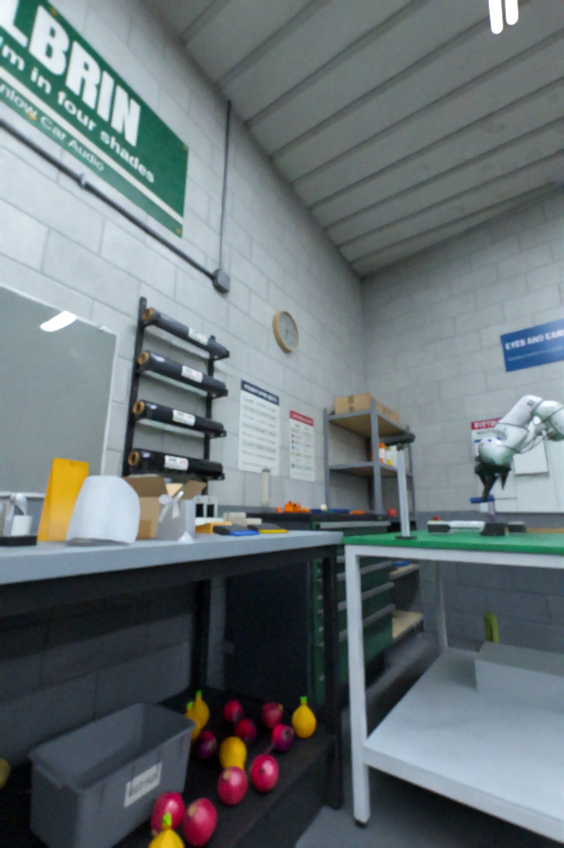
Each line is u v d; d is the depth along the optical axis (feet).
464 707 4.898
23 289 4.401
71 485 3.149
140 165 6.103
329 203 11.220
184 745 3.435
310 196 10.980
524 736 4.255
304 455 9.270
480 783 3.497
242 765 3.633
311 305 10.722
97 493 2.514
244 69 7.837
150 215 6.163
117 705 4.687
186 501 3.151
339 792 4.190
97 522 2.424
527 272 10.765
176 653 5.498
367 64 7.771
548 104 8.500
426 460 11.677
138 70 6.356
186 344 6.462
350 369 12.558
